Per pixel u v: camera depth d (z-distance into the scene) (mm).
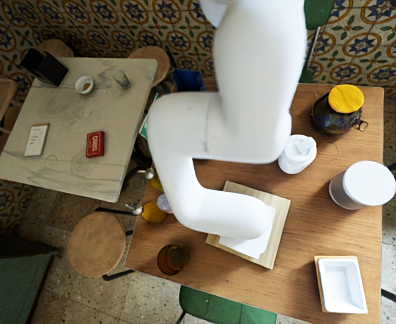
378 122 648
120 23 1314
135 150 1660
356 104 554
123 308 1360
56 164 851
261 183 667
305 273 579
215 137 232
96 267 1003
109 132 842
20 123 952
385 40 1042
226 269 620
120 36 1419
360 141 643
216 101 234
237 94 185
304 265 584
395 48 1069
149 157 1619
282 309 567
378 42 1060
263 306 577
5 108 955
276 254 605
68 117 905
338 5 941
